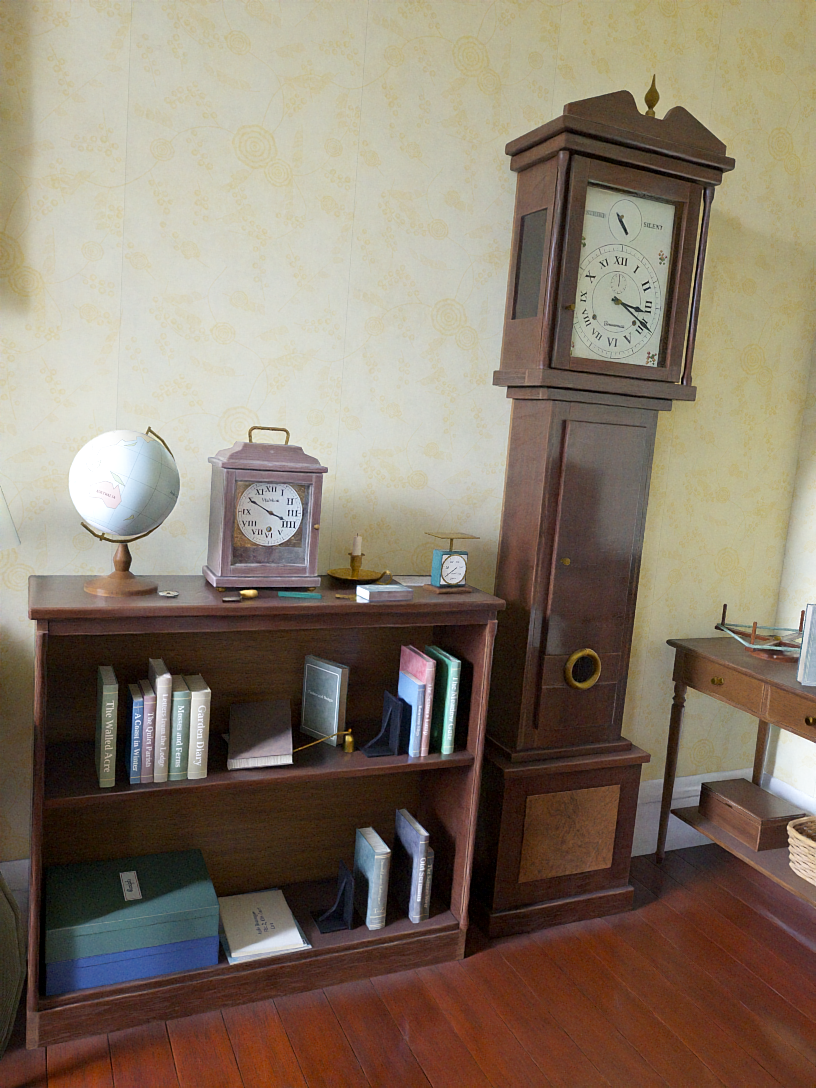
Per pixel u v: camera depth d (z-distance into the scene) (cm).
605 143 201.3
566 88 226.2
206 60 189.5
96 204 184.9
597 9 226.5
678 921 238.5
